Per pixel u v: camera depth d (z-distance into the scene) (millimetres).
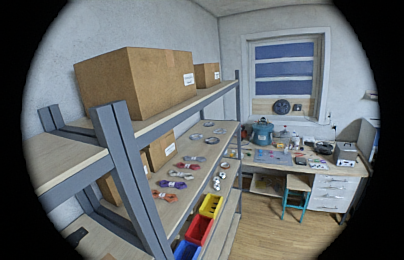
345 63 1511
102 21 631
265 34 1766
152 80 466
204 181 737
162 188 707
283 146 1893
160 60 496
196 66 935
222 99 2258
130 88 414
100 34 632
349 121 1685
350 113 1653
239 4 1516
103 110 276
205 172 786
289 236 1545
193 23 1379
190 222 964
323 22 1467
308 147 1791
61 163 246
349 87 1572
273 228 1677
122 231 505
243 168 2560
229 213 1430
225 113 2352
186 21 1269
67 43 513
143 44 869
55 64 485
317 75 1816
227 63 2085
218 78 1125
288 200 2020
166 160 905
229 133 1201
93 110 269
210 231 890
